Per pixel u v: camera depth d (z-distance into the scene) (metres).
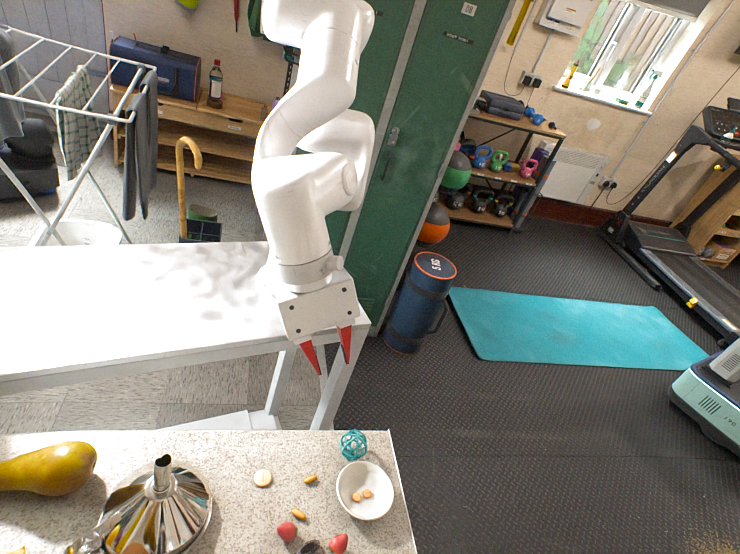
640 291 3.621
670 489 2.118
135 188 1.698
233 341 0.905
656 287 3.706
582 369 2.626
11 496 0.596
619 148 3.971
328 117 0.690
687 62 3.588
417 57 1.539
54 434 0.660
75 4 2.892
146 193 1.756
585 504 1.917
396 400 2.058
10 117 1.644
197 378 1.861
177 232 2.565
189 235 2.029
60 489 0.578
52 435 0.658
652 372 2.799
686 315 3.516
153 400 1.734
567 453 2.104
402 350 2.286
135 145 1.552
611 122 3.803
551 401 2.344
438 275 2.040
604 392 2.521
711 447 2.422
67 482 0.578
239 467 0.693
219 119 2.843
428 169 1.801
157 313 0.908
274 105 1.714
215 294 0.994
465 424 2.065
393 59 1.530
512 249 3.579
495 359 2.466
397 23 1.466
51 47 3.001
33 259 0.931
